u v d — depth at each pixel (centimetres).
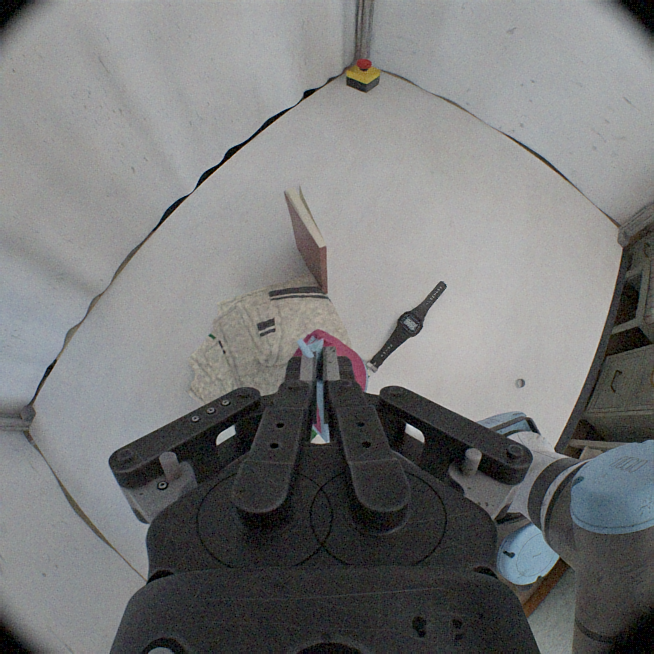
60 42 20.1
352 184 62.2
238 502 5.7
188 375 53.3
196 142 56.0
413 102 69.5
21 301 40.1
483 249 58.1
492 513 6.5
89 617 26.0
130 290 57.7
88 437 50.3
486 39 47.2
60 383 53.1
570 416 49.6
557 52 38.1
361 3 52.8
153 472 7.6
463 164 63.7
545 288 55.9
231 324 50.3
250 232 59.9
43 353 50.4
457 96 67.7
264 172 63.7
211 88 48.7
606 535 8.8
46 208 35.9
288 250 58.7
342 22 56.2
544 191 62.1
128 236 56.3
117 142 40.7
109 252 54.6
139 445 8.0
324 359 14.2
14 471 38.2
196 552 5.1
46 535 34.3
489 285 56.2
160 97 41.1
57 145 30.8
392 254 58.0
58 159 32.5
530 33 38.3
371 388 52.1
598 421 98.1
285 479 6.4
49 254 40.5
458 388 51.7
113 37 25.4
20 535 29.1
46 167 31.7
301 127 67.1
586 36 29.9
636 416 75.1
